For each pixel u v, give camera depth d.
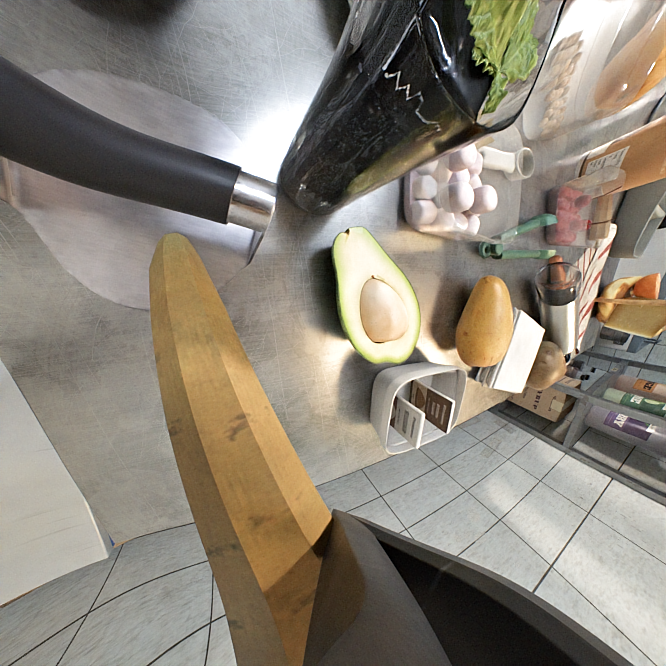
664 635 0.426
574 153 0.315
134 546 0.580
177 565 0.542
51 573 0.262
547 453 0.858
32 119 0.059
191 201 0.086
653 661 0.401
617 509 0.612
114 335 0.143
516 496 0.697
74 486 0.246
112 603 0.467
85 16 0.101
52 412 0.135
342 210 0.186
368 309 0.174
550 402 0.940
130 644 0.415
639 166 0.282
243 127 0.140
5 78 0.057
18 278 0.112
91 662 0.406
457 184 0.169
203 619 0.439
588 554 0.515
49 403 0.133
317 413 0.230
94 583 0.501
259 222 0.101
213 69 0.122
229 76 0.126
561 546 0.532
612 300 0.482
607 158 0.299
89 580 0.507
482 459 0.895
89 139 0.063
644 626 0.430
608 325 0.528
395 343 0.196
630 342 1.092
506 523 0.613
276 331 0.192
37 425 0.215
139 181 0.075
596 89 0.266
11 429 0.207
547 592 0.455
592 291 0.493
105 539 0.285
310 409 0.225
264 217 0.099
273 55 0.132
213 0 0.115
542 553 0.521
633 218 0.437
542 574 0.483
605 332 1.123
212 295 0.057
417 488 0.802
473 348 0.239
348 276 0.171
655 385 0.885
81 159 0.065
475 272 0.272
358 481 0.858
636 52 0.244
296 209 0.172
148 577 0.510
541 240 0.329
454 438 1.045
